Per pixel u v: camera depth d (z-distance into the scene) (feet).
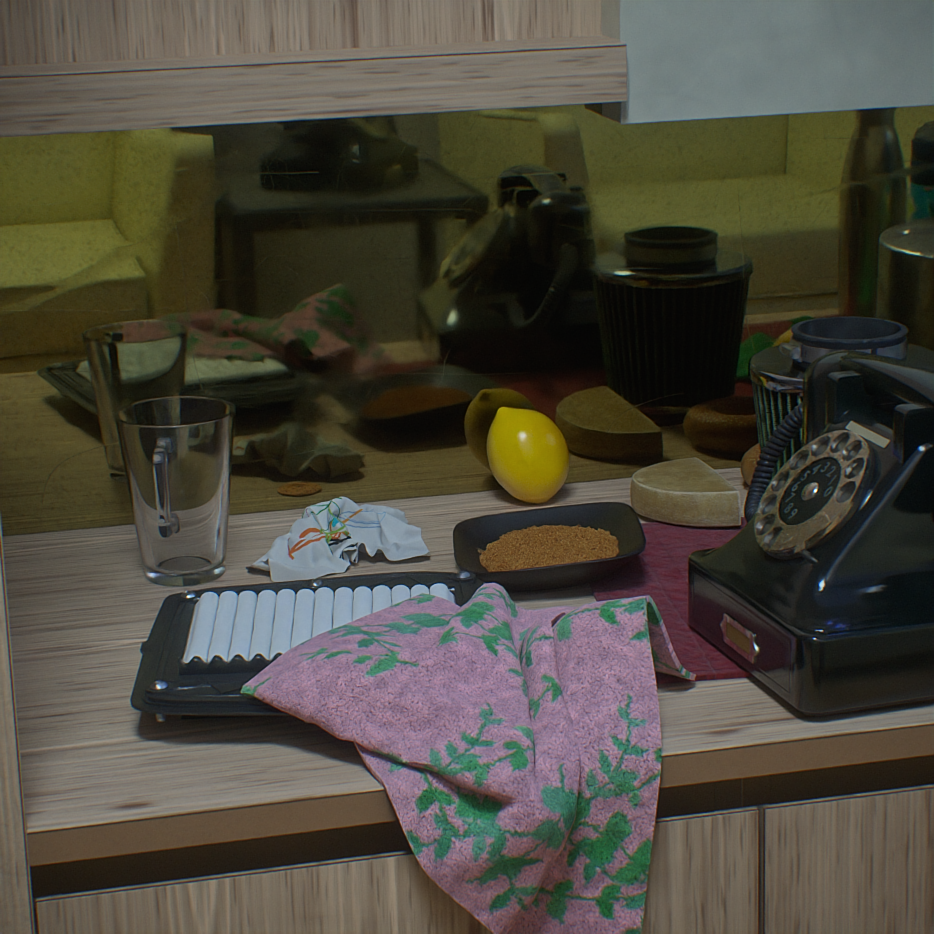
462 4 6.100
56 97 5.706
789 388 5.681
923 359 5.823
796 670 4.778
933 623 4.807
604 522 5.868
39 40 5.877
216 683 4.834
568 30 6.183
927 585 4.886
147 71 5.741
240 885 4.545
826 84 6.206
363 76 5.866
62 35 5.887
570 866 4.672
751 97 6.168
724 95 6.149
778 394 5.722
